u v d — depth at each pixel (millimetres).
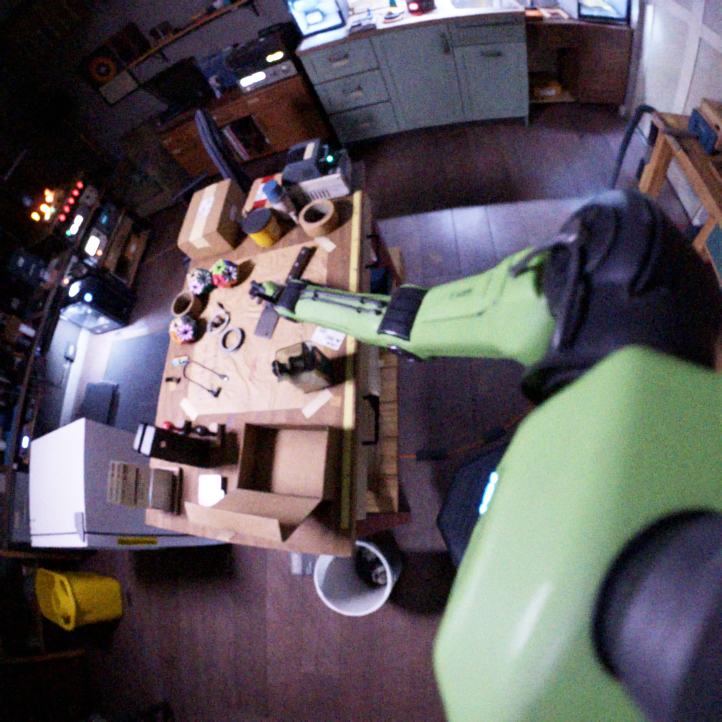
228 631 1504
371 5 1648
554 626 95
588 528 104
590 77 1655
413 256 1921
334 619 1407
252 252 1064
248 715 1299
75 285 2212
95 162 2578
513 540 128
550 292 207
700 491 91
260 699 1326
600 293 162
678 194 1536
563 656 89
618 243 156
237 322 982
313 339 887
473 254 1820
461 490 1233
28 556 1526
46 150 2025
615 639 74
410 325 475
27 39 1235
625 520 99
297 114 2152
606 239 161
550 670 88
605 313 155
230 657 1448
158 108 2333
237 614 1527
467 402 1582
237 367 930
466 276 1789
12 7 882
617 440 110
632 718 67
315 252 984
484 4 1458
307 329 903
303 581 1508
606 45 1391
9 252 1709
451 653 120
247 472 782
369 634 1344
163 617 1619
